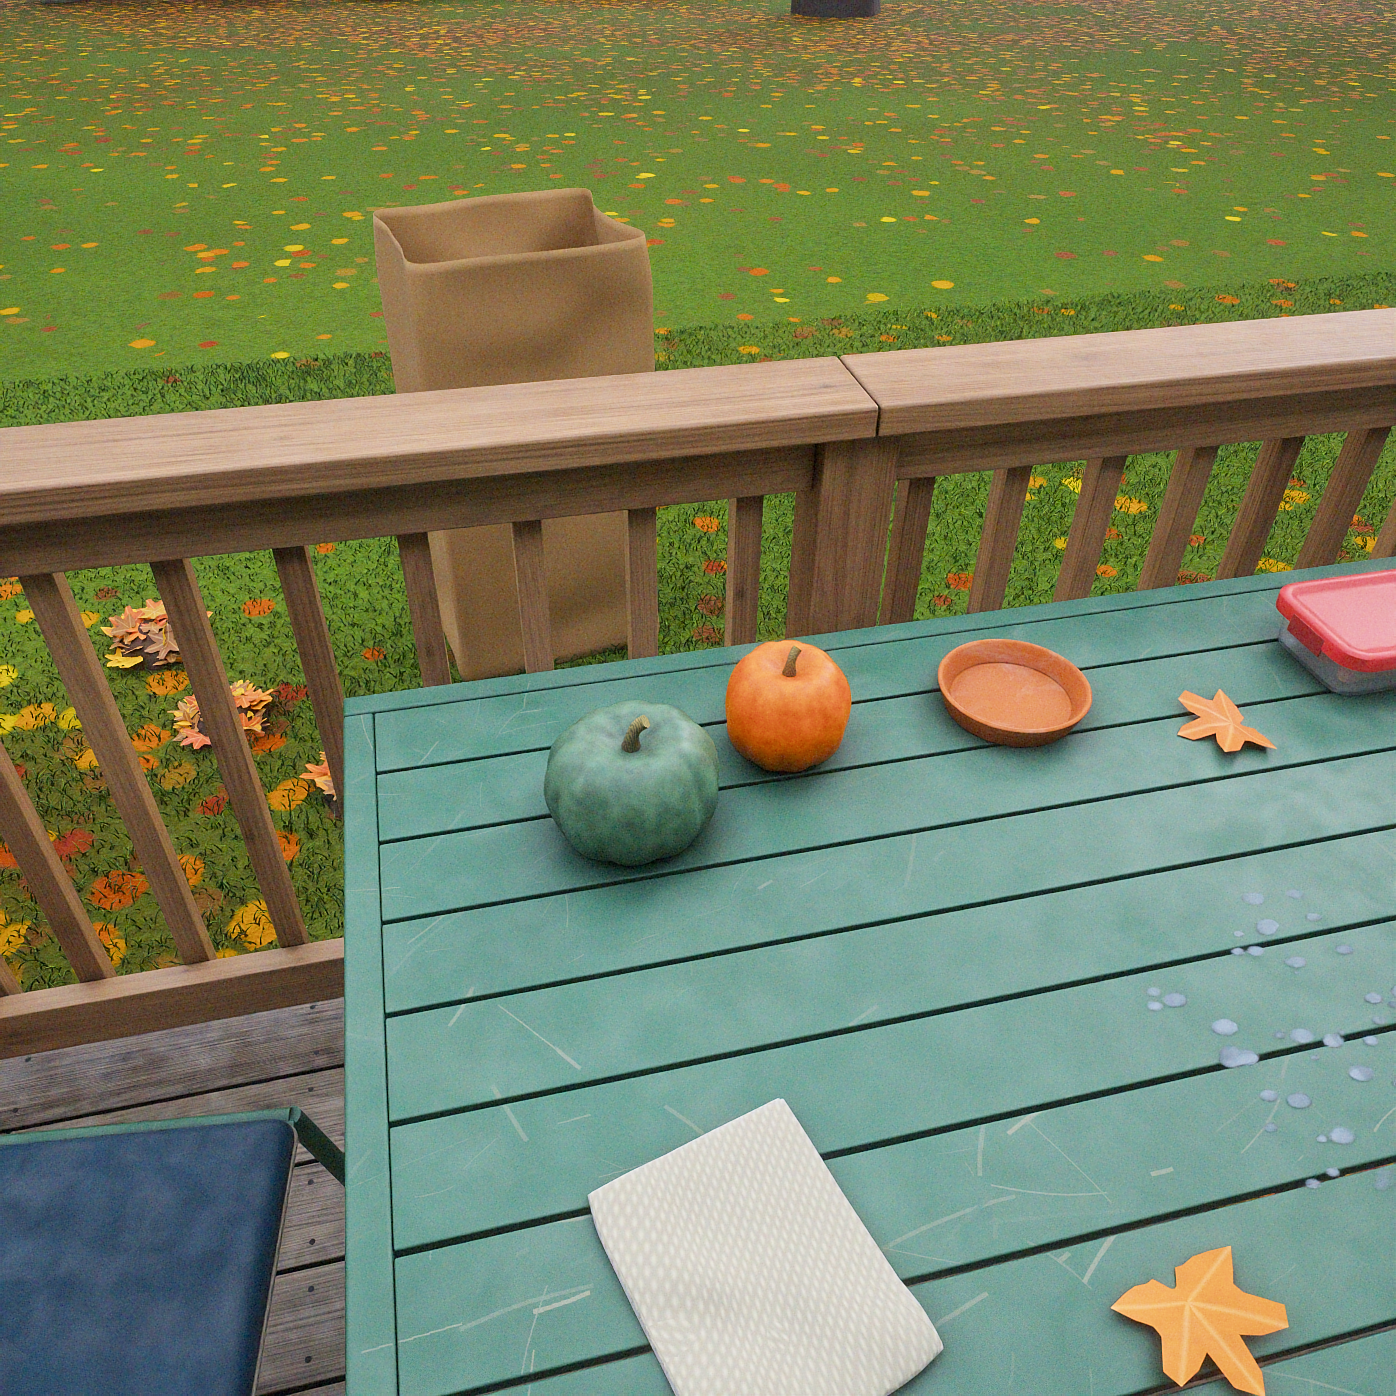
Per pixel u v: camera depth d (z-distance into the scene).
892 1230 0.734
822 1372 0.657
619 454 1.164
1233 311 4.035
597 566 2.311
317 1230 1.473
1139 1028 0.855
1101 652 1.221
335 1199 1.505
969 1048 0.840
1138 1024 0.858
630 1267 0.707
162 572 1.232
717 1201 0.742
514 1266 0.713
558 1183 0.756
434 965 0.892
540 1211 0.741
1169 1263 0.720
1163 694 1.167
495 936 0.914
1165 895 0.957
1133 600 1.298
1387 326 1.395
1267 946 0.926
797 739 1.011
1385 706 1.156
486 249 2.166
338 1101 1.616
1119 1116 0.799
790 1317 0.686
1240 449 3.222
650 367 2.087
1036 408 1.249
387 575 2.665
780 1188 0.748
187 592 1.253
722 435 1.178
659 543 2.790
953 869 0.977
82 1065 1.655
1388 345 1.348
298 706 2.275
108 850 1.981
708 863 0.979
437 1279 0.707
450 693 1.152
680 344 3.758
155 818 1.448
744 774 1.066
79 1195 0.989
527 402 1.197
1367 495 3.014
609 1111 0.797
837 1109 0.800
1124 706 1.151
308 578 1.278
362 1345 0.676
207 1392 0.871
